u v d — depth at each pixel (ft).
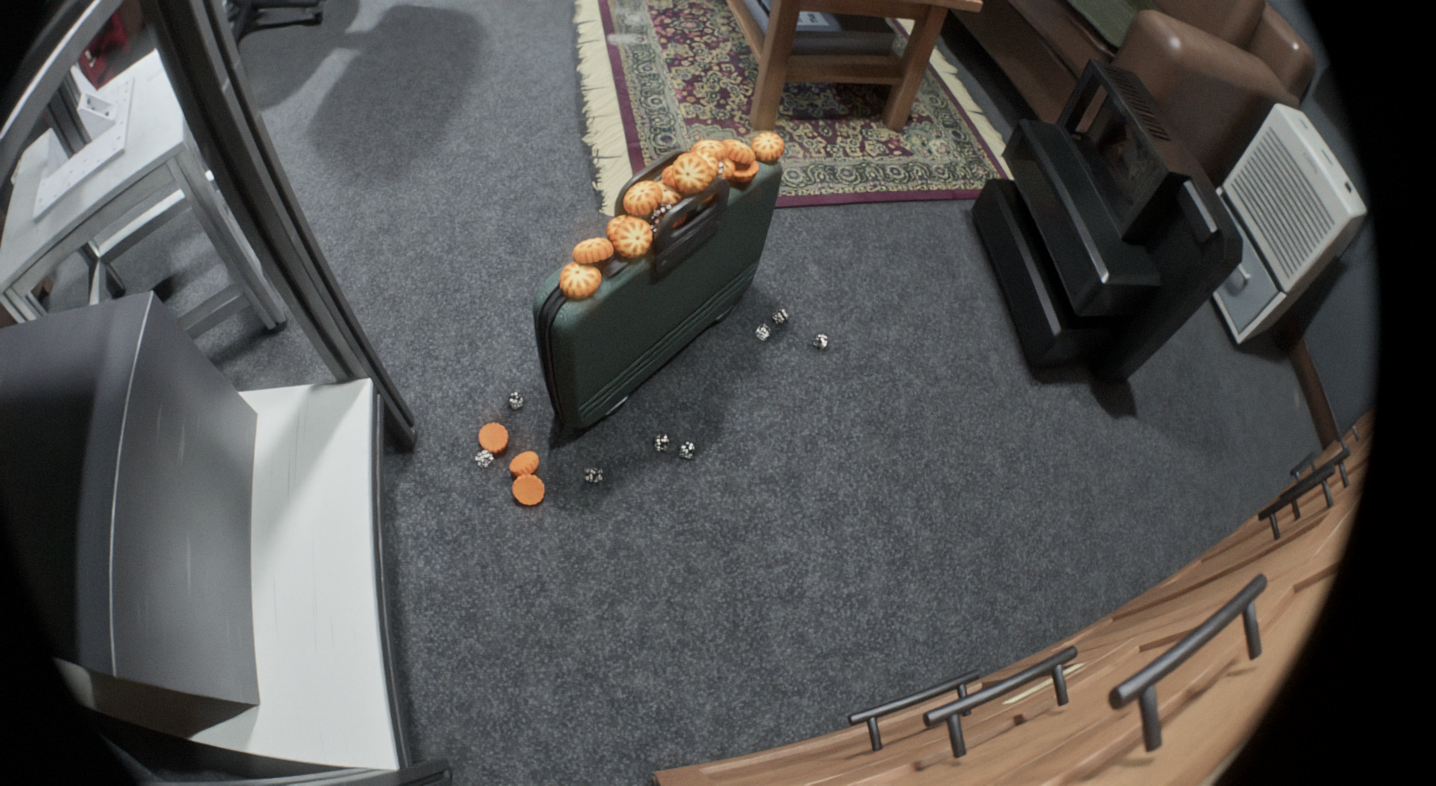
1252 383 3.802
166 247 3.702
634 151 4.370
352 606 1.992
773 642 2.774
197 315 2.924
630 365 3.123
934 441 3.393
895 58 4.520
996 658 2.723
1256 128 3.475
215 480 1.868
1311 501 1.669
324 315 2.099
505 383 3.398
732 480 3.210
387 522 2.921
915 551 3.048
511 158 4.295
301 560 2.051
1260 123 3.421
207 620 1.549
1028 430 3.462
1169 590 2.073
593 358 2.734
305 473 2.242
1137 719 0.715
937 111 4.988
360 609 1.991
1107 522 3.145
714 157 2.504
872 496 3.204
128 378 1.410
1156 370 3.780
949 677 2.676
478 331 3.553
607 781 2.351
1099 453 3.398
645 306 2.794
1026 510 3.185
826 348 3.666
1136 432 3.492
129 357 1.446
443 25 5.219
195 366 1.846
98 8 0.644
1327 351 3.454
